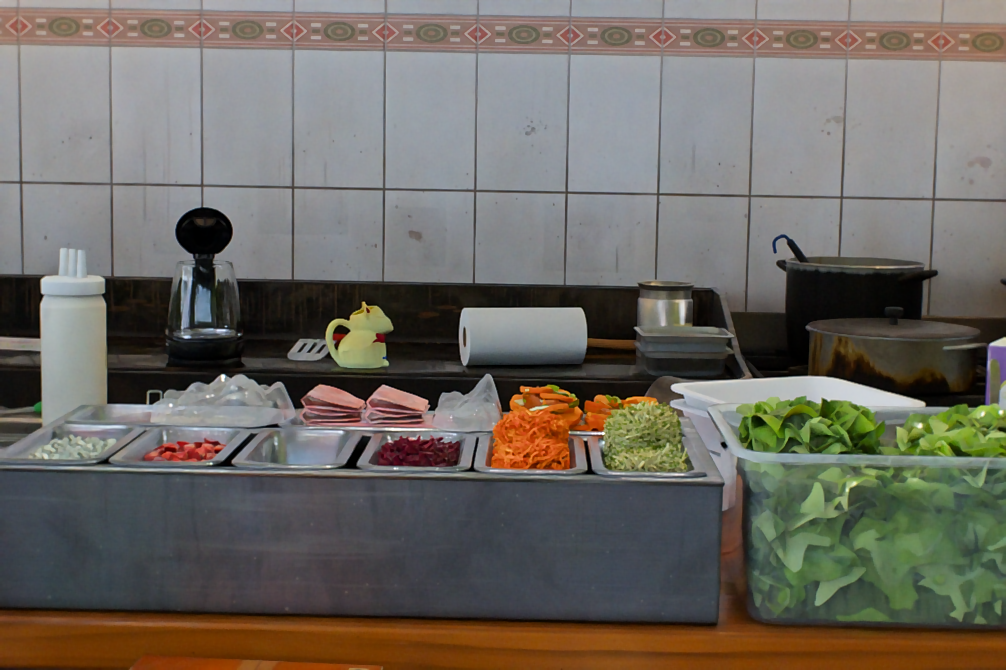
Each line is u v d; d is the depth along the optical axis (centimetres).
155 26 350.6
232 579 135.1
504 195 353.4
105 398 174.8
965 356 288.7
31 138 353.9
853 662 132.8
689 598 134.5
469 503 133.9
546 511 133.9
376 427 153.1
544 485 133.6
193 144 353.4
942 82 348.8
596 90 350.4
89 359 172.0
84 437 151.1
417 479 133.7
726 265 354.2
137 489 134.3
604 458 145.1
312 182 353.8
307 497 134.1
